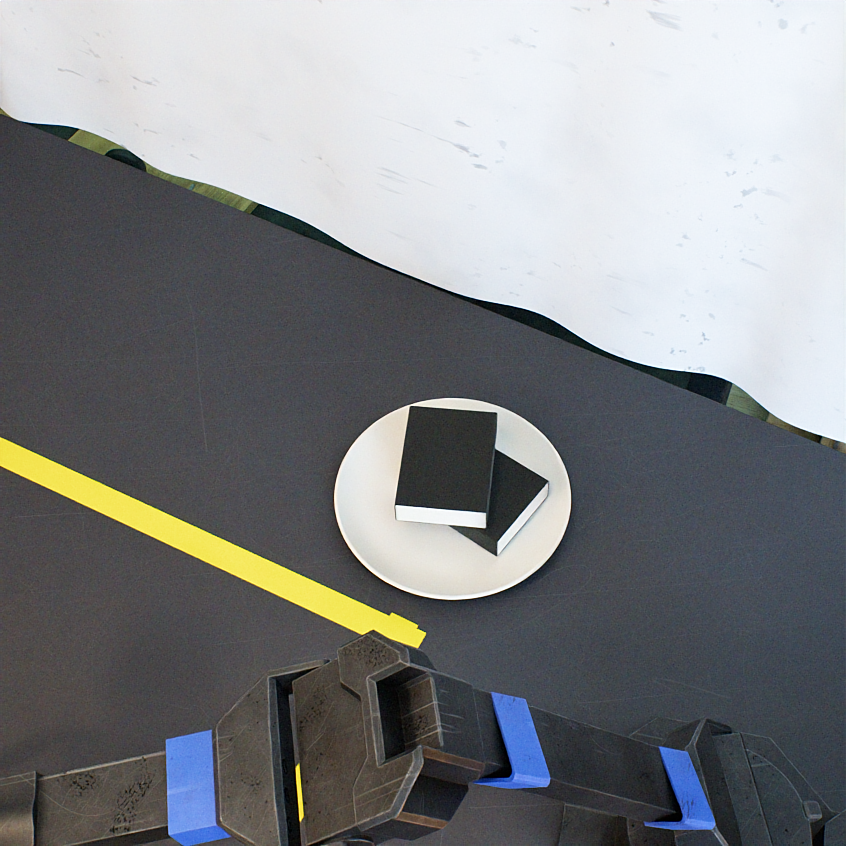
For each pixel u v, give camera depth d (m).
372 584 1.072
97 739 0.999
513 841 0.951
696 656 1.032
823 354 1.070
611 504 1.113
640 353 1.187
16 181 1.342
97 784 0.676
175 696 1.018
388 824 0.611
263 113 1.206
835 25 0.853
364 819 0.611
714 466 1.134
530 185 1.102
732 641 1.039
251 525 1.105
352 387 1.187
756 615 1.052
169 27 1.175
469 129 1.072
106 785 0.675
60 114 1.376
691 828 0.769
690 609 1.056
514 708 0.677
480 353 1.207
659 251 1.074
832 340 1.052
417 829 0.623
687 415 1.165
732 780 0.832
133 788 0.671
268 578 1.076
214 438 1.157
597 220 1.085
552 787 0.689
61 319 1.236
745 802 0.824
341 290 1.253
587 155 1.039
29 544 1.097
